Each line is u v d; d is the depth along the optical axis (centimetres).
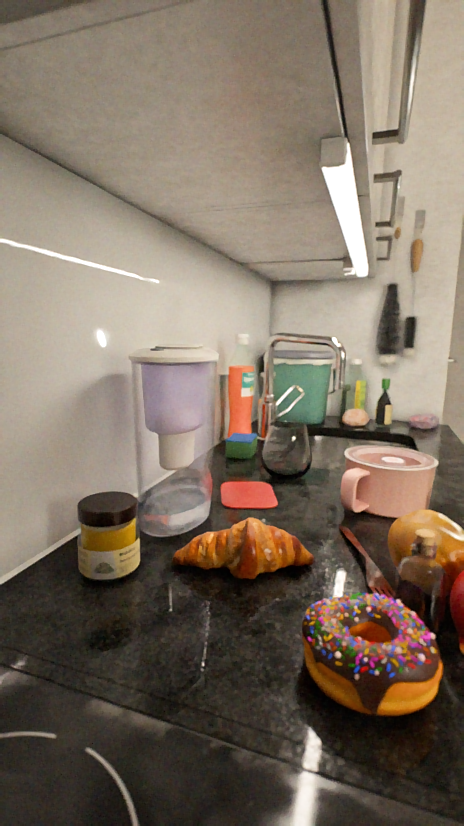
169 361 51.2
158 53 29.6
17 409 46.0
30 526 49.0
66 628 38.5
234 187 55.8
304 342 102.5
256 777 25.7
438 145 125.8
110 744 27.6
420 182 128.7
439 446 107.7
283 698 31.4
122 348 64.1
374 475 63.2
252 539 45.8
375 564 50.5
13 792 24.6
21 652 35.5
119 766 26.2
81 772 25.8
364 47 30.9
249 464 89.4
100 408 60.0
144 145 44.0
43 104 36.5
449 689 32.5
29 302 46.5
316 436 130.3
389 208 132.5
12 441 45.7
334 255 99.8
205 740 28.0
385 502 63.2
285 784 25.4
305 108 36.4
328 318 143.4
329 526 60.5
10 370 44.7
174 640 37.2
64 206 50.5
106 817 23.4
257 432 119.8
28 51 29.7
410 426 131.1
